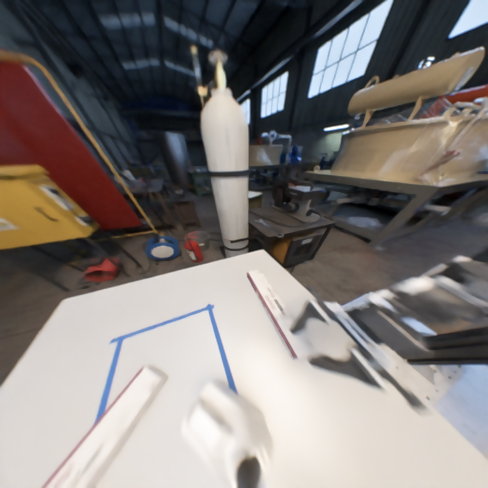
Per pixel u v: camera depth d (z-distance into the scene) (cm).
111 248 182.0
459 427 35.5
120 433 22.2
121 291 50.0
